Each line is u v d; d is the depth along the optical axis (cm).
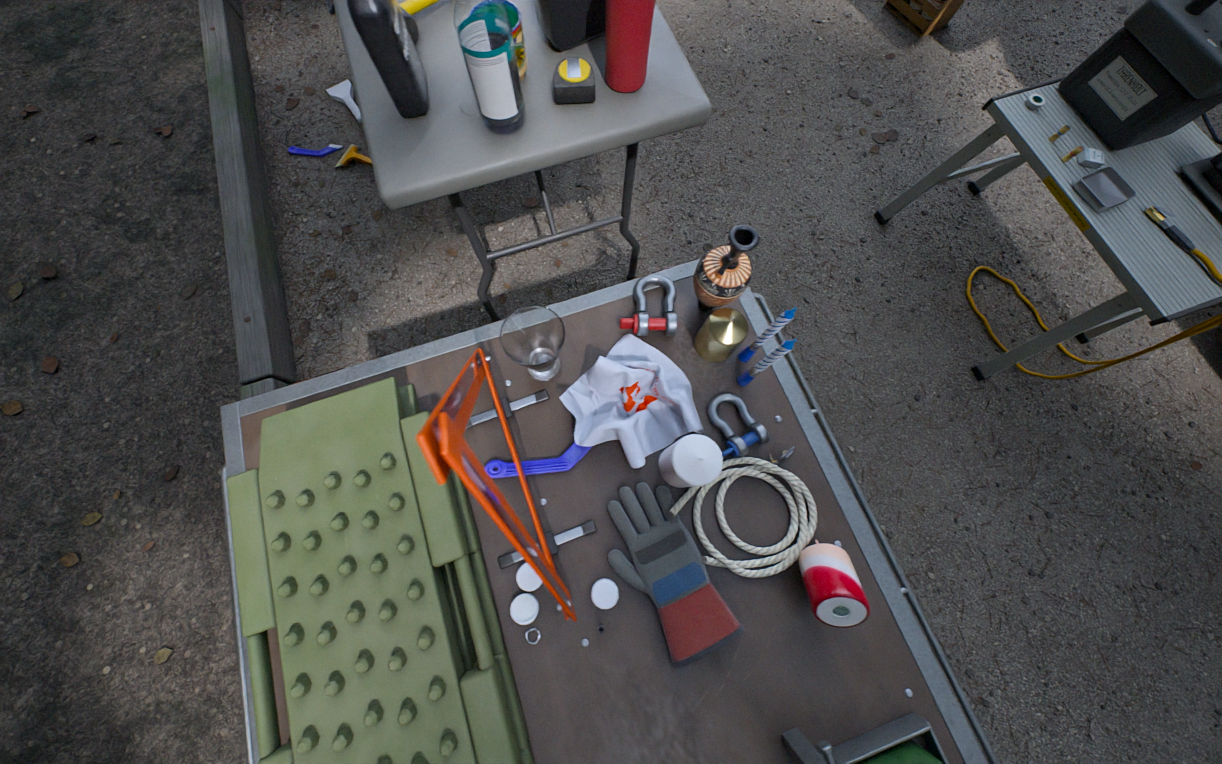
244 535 56.8
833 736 57.4
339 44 178.2
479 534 64.7
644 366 67.5
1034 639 114.9
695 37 179.4
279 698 58.7
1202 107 93.6
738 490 66.6
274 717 52.4
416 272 147.4
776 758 56.7
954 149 162.6
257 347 127.5
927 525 123.7
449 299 144.4
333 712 51.1
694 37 179.4
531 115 71.5
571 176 159.0
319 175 158.5
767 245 150.5
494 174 70.2
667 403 68.4
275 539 55.4
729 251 59.9
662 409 67.1
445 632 53.6
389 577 55.4
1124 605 117.7
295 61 175.3
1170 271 93.7
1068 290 145.4
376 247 149.7
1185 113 93.6
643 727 57.7
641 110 71.9
